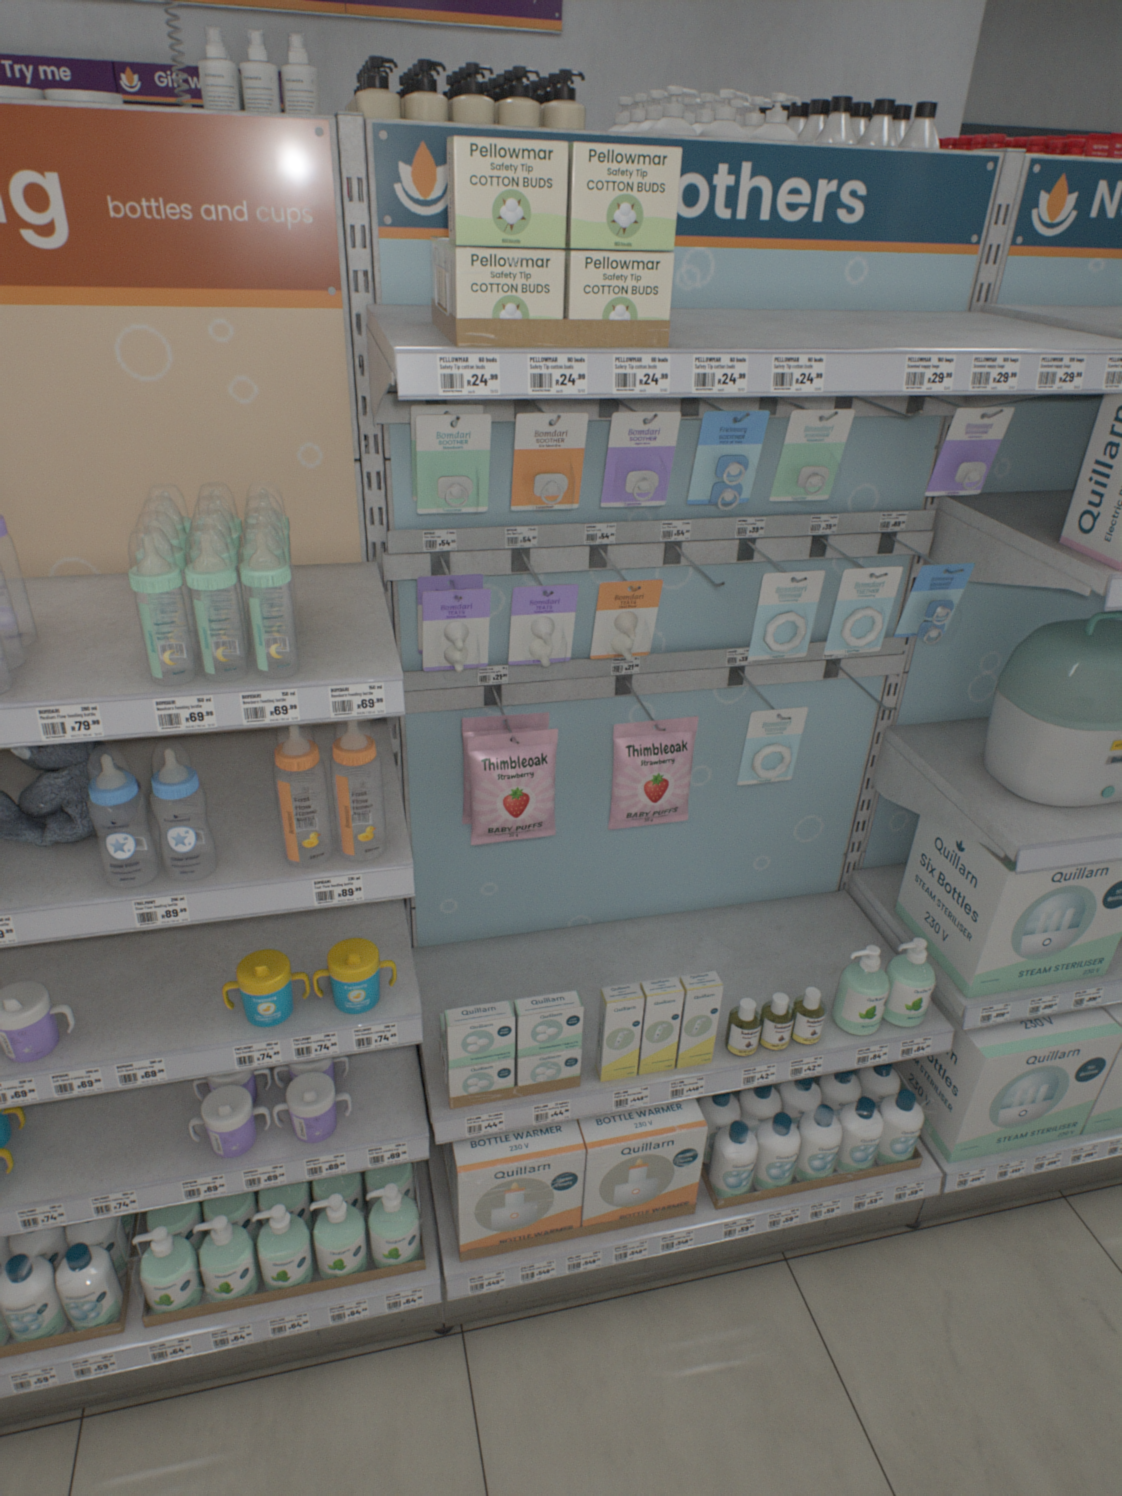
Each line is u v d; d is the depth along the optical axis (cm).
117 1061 125.8
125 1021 131.9
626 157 89.3
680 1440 152.3
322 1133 144.9
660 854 182.1
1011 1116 172.7
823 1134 165.3
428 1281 153.3
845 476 152.0
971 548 151.0
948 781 163.1
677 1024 151.1
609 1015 146.3
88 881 116.4
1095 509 129.8
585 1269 160.3
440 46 536.8
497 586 147.4
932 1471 149.9
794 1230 175.7
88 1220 138.0
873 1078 176.1
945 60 600.9
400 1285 152.8
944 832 167.4
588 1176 153.1
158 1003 135.0
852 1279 176.0
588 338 96.3
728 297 134.1
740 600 158.7
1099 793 155.8
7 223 110.9
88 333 118.2
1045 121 729.0
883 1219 181.2
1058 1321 170.7
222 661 109.2
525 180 88.3
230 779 137.1
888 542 157.5
